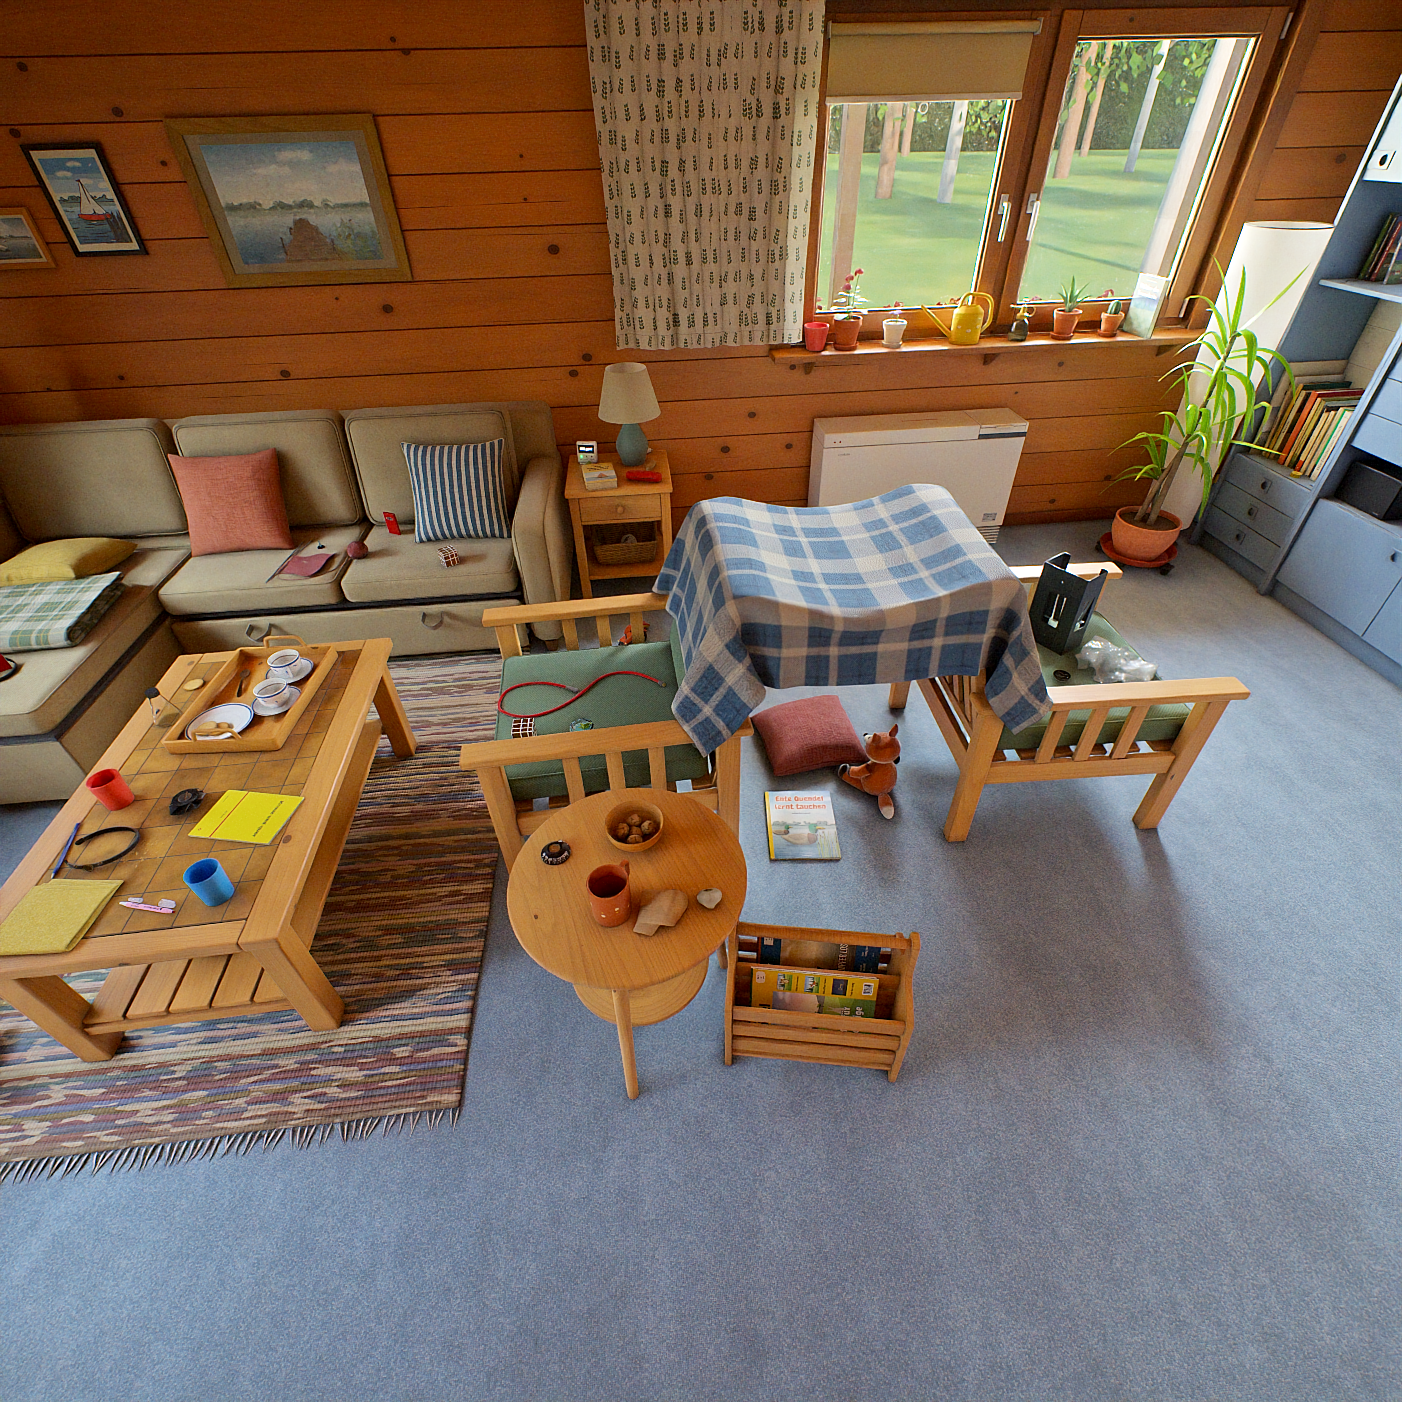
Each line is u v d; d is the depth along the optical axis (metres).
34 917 1.500
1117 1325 1.313
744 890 1.442
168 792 1.794
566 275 2.925
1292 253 2.739
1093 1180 1.492
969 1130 1.570
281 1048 1.736
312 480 2.919
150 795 1.787
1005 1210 1.454
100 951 1.447
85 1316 1.353
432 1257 1.413
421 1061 1.704
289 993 1.643
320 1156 1.556
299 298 2.878
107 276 2.768
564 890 1.451
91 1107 1.638
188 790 1.757
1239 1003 1.780
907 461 3.316
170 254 2.744
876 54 2.595
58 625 2.364
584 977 1.302
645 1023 1.555
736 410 3.335
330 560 2.813
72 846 1.664
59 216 2.626
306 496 2.943
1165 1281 1.361
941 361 3.290
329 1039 1.749
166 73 2.428
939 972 1.861
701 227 2.688
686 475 3.509
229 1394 1.266
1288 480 3.099
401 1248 1.426
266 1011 1.694
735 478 3.545
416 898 2.065
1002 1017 1.765
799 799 2.330
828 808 2.297
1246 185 2.952
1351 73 2.764
